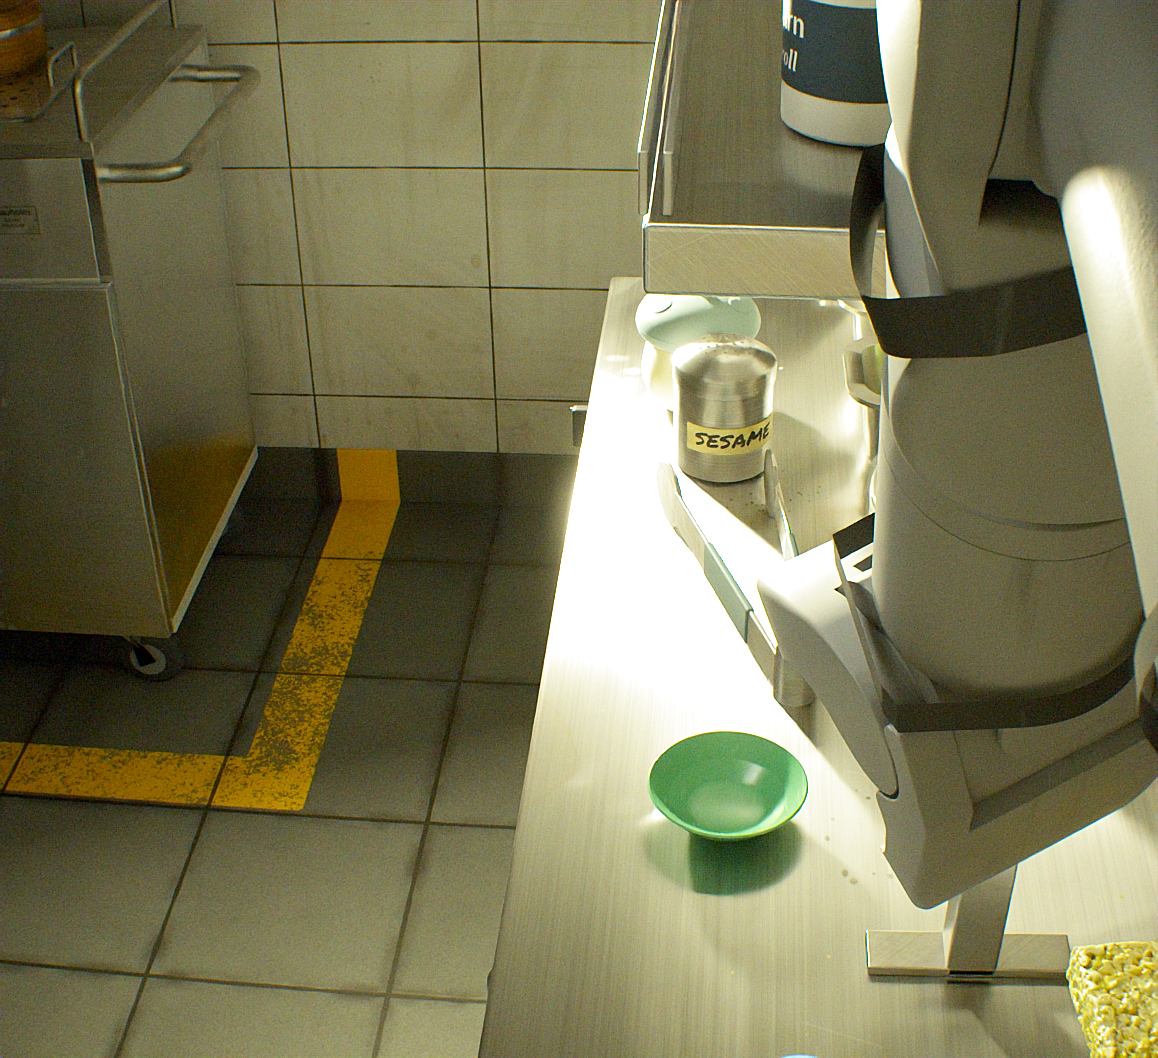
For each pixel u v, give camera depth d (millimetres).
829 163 669
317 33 2419
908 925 822
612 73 2424
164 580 2284
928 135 233
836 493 1154
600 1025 772
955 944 780
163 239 2210
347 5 2392
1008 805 417
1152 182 171
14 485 2191
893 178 306
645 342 1342
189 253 2324
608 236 2570
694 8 844
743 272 626
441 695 2431
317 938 2037
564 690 980
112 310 2040
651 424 1233
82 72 1910
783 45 687
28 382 2100
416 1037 1907
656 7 2363
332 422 2791
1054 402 273
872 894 840
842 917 828
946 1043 759
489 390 2736
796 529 1117
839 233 614
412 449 2809
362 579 2674
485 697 2427
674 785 896
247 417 2657
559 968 802
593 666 999
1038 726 389
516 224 2570
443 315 2666
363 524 2805
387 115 2484
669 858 865
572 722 956
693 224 618
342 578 2676
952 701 391
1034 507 302
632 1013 778
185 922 2057
